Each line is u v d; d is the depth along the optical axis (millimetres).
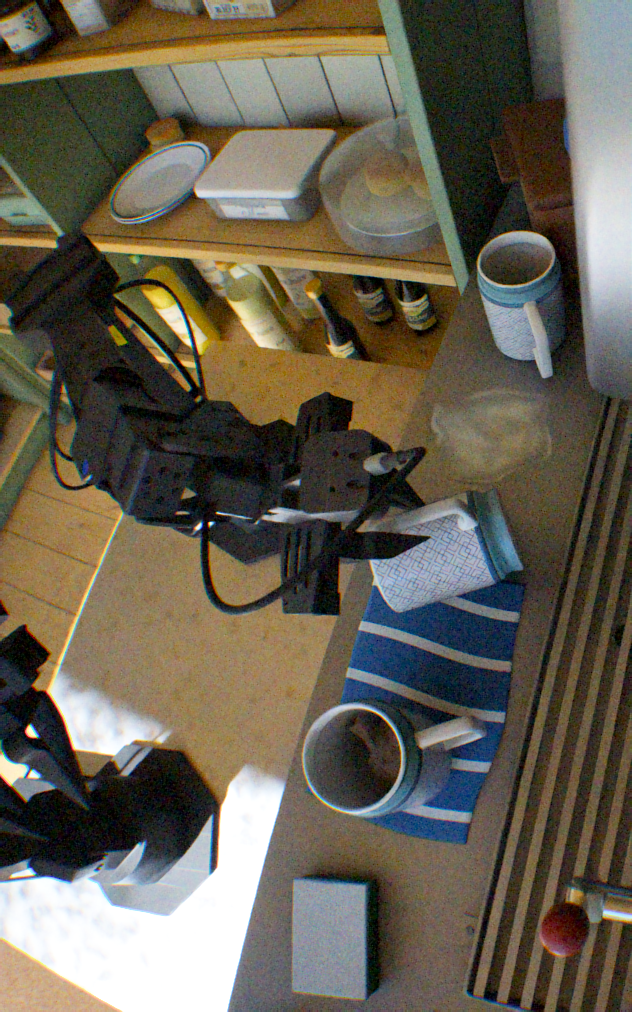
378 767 463
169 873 582
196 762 657
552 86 893
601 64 157
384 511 348
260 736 679
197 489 363
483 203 811
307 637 741
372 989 398
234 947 556
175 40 554
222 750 667
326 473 337
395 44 528
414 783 412
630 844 463
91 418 341
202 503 353
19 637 289
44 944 523
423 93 581
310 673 720
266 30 546
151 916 561
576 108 172
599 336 264
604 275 231
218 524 369
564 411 677
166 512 332
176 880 579
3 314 1208
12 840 429
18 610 1396
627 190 194
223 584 769
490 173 812
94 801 545
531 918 446
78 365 378
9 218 886
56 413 442
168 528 804
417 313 1163
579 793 497
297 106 965
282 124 942
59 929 535
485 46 695
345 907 420
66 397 1585
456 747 514
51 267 453
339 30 534
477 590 583
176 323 1100
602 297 242
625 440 637
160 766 643
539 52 835
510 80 802
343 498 331
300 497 336
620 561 578
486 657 553
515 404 680
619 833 481
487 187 812
